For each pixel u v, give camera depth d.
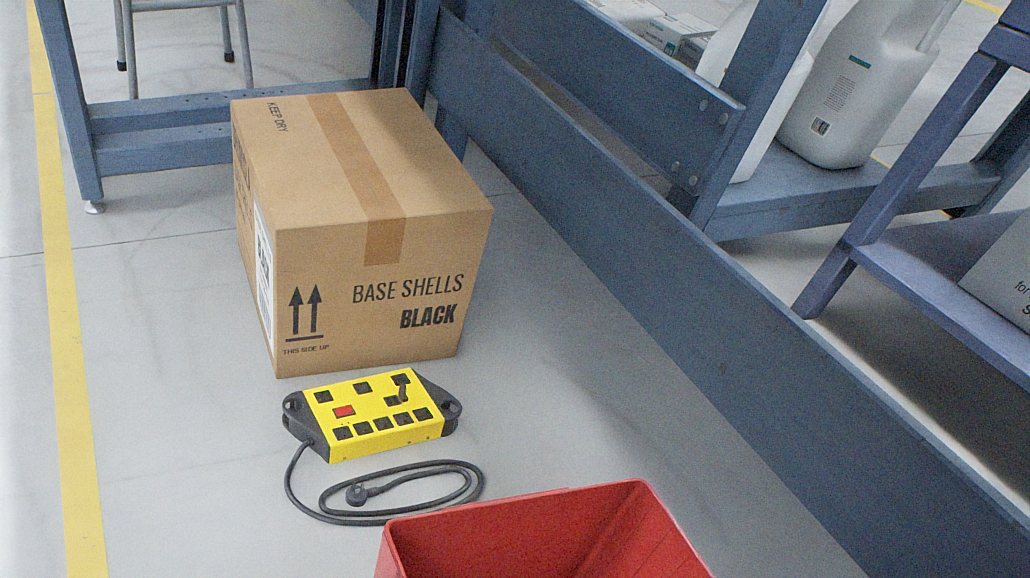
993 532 0.532
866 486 0.623
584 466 0.950
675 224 0.778
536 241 1.296
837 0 2.149
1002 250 0.921
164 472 0.937
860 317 1.161
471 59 1.125
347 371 1.067
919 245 1.042
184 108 1.350
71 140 1.209
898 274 0.994
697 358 0.785
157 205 1.364
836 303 1.185
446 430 0.971
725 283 0.728
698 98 1.018
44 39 1.085
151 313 1.152
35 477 0.930
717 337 0.752
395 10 1.299
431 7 1.183
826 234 1.319
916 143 0.936
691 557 0.625
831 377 0.635
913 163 0.944
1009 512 0.523
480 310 1.164
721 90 0.994
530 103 0.995
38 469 0.939
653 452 0.968
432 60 1.253
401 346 1.046
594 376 1.064
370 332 1.012
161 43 1.885
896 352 1.106
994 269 0.934
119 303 1.168
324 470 0.942
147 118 1.346
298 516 0.893
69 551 0.856
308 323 0.976
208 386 1.043
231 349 1.097
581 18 1.223
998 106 1.681
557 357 1.091
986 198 1.231
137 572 0.839
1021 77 1.791
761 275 1.234
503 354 1.095
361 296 0.957
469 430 0.991
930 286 0.977
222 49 1.862
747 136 1.000
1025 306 0.909
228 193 1.395
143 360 1.079
